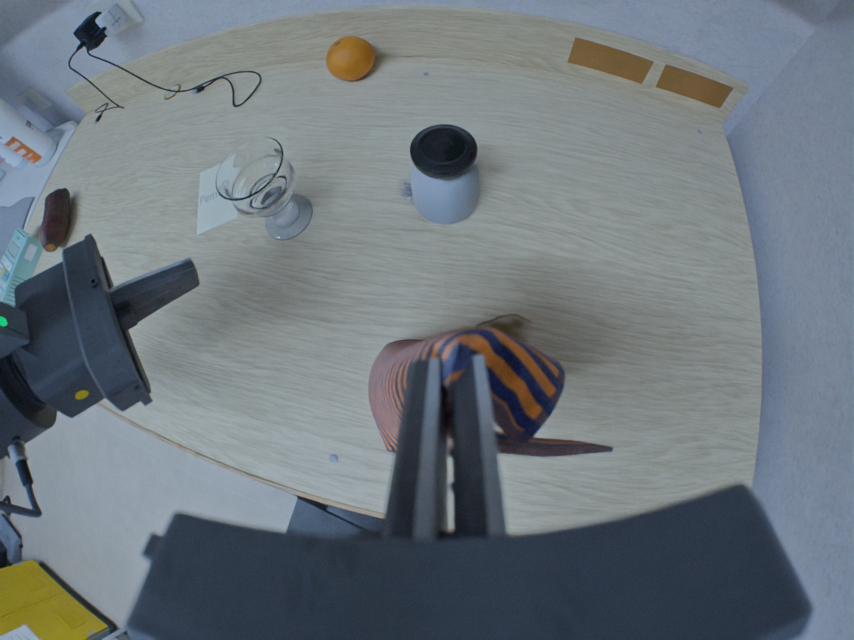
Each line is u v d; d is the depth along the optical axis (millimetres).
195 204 418
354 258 379
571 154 396
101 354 134
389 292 368
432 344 118
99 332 138
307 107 444
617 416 323
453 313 358
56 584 971
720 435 305
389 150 412
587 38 359
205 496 1170
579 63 405
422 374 94
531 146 402
